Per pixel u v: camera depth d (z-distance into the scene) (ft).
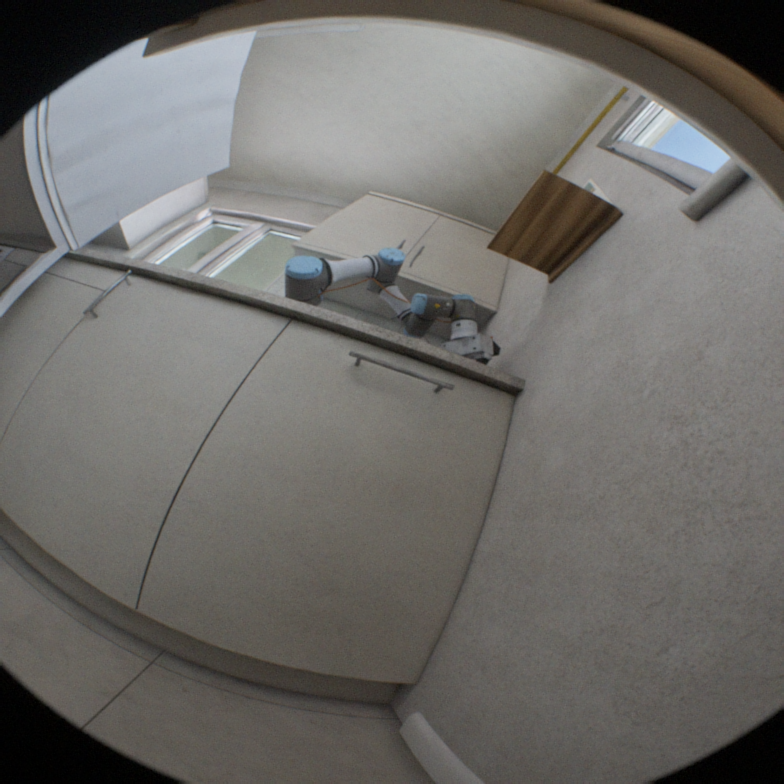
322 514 1.511
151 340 1.610
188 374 1.609
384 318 4.608
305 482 1.563
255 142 4.170
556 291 2.312
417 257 3.896
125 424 1.356
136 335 1.586
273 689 0.965
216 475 1.431
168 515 1.244
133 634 0.870
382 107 3.288
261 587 1.229
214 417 1.559
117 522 1.107
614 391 1.241
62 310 1.415
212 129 1.461
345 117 3.573
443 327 4.531
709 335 0.801
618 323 1.385
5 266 1.173
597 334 1.542
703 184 0.696
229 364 1.717
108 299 1.601
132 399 1.427
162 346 1.621
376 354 2.037
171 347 1.639
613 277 1.553
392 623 1.310
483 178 4.658
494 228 5.826
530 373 2.163
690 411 0.804
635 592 0.630
